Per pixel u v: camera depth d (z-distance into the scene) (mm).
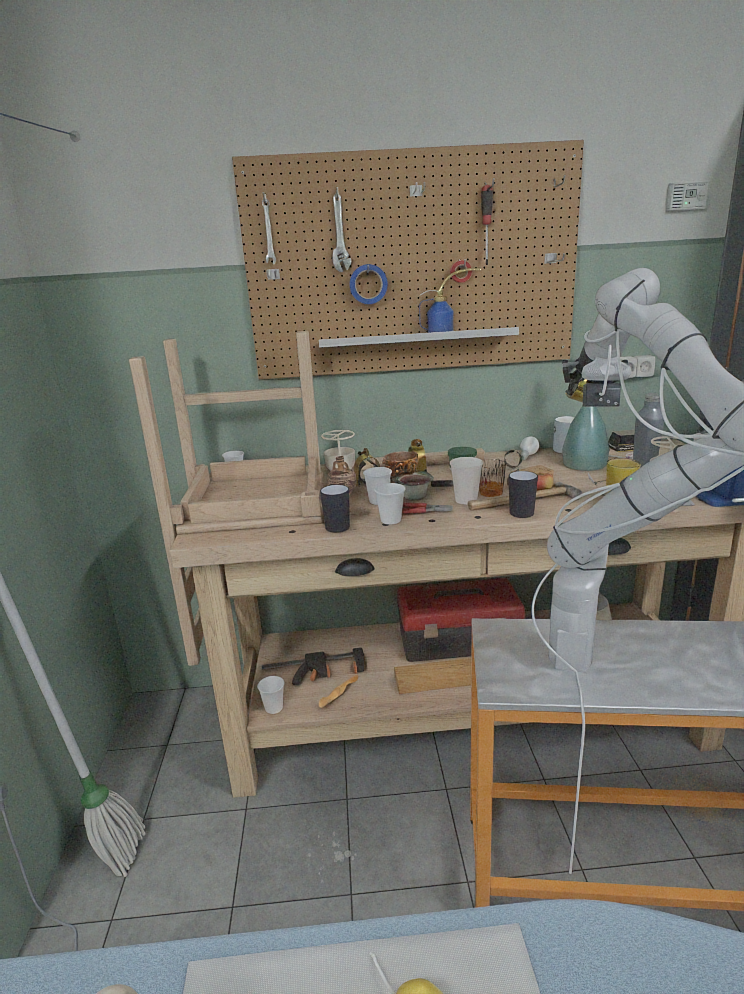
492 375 2035
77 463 2038
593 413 1868
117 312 1880
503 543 1651
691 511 1594
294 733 1845
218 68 1675
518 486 1562
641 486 1064
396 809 1819
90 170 1740
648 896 1401
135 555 2175
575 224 1863
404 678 1928
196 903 1584
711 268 1961
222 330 1922
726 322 2015
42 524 1770
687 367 966
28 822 1578
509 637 1452
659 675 1298
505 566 1677
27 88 1660
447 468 1989
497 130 1777
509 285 1913
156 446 1527
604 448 1882
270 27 1650
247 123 1726
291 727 1826
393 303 1907
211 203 1792
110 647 2199
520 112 1765
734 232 1915
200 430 2030
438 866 1644
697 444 945
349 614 2325
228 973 593
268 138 1743
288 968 594
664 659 1346
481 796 1338
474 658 1406
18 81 1653
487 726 1267
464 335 1862
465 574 1677
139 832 1741
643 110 1786
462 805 1820
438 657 2065
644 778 1876
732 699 1220
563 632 1299
